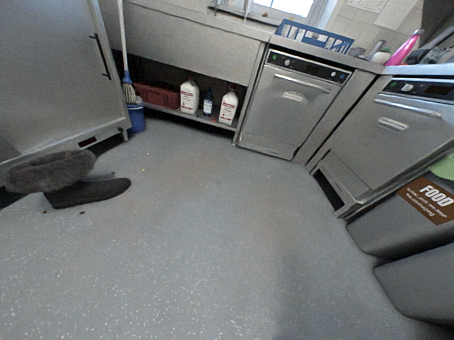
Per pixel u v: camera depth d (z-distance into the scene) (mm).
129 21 846
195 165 953
